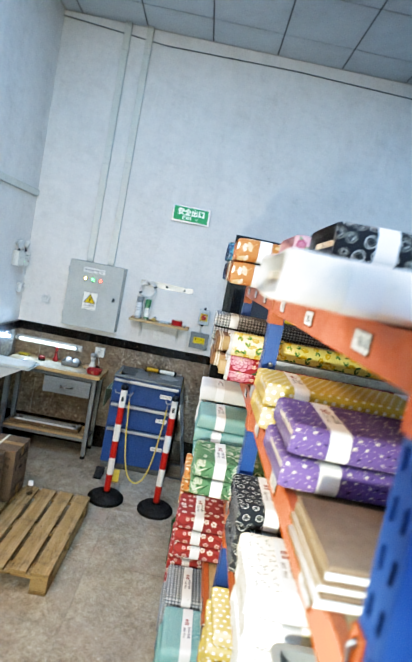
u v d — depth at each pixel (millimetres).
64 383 4209
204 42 4247
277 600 911
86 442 4285
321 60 4194
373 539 645
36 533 2873
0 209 3704
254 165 4370
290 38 3931
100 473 4032
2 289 4023
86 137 4330
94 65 4261
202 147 4349
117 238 4392
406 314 509
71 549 2988
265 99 4306
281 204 4412
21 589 2565
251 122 4328
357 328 652
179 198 4398
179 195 4395
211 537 2033
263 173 4379
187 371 4560
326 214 4425
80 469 4090
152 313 4515
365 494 884
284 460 882
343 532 648
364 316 516
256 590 916
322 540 615
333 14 3478
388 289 506
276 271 623
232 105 4310
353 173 4386
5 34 3274
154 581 2847
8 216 3868
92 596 2620
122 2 3900
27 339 4443
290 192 4400
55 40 4120
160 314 4516
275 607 909
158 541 3264
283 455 898
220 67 4272
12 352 4464
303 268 500
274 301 1464
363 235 824
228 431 1980
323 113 4324
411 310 509
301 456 905
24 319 4511
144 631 2448
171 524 3270
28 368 3914
